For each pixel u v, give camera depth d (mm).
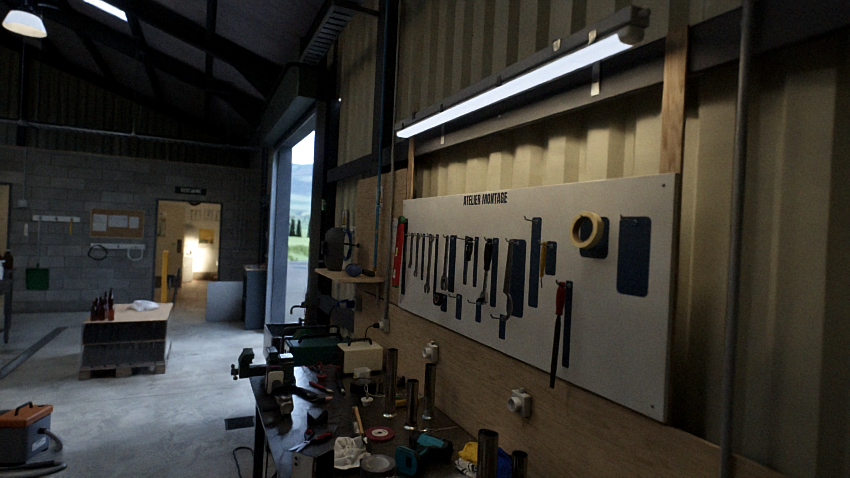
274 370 2288
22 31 6335
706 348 1186
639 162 1393
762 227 1116
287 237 7427
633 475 1220
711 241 1186
